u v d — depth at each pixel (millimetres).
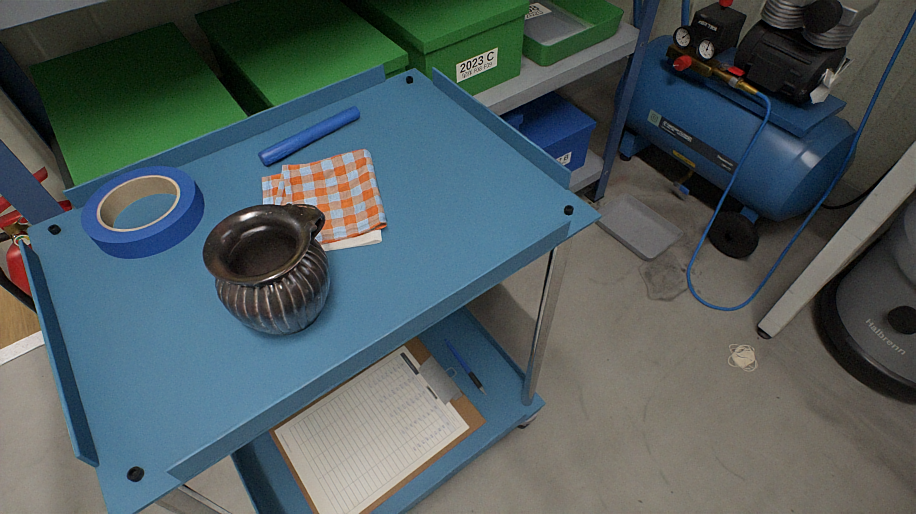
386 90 693
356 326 466
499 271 482
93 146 660
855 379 1101
